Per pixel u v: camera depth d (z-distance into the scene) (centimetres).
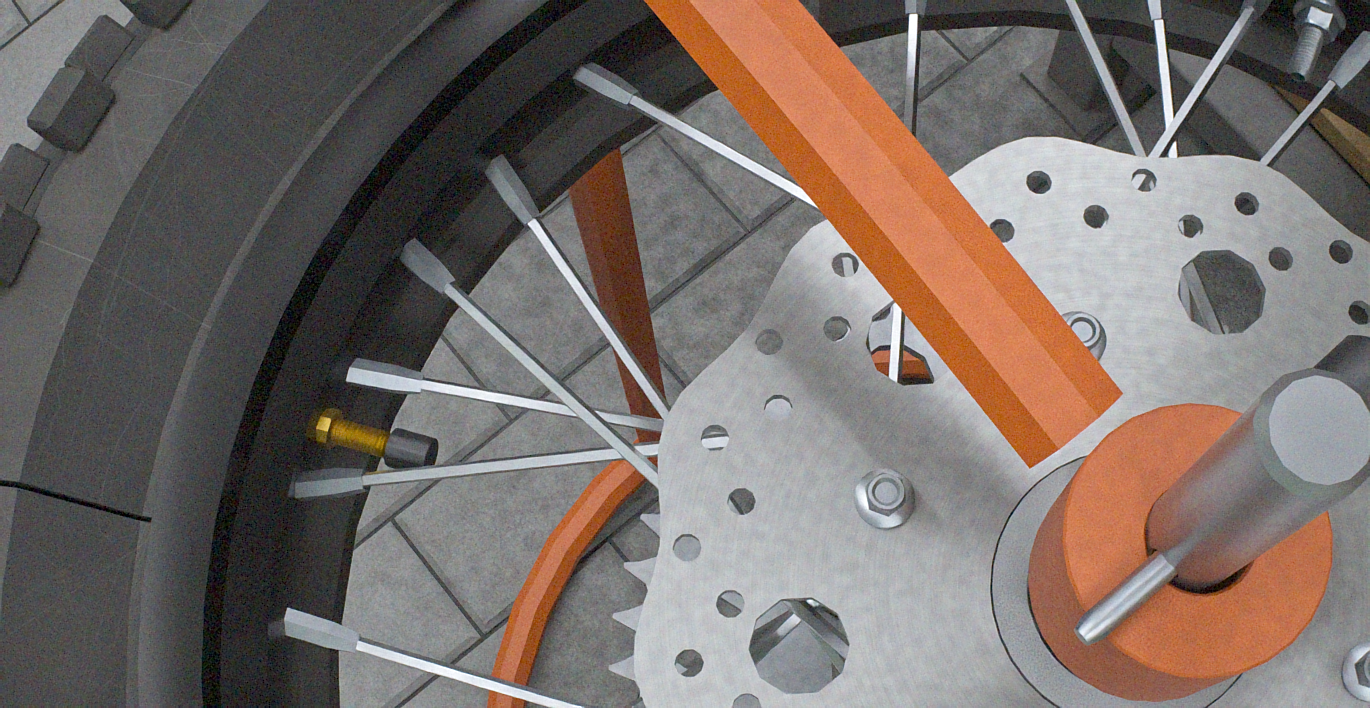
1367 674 32.1
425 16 44.0
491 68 44.2
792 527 34.6
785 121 29.9
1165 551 27.2
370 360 44.5
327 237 42.1
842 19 50.9
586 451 40.5
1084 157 36.8
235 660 40.1
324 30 42.6
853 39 51.8
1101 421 34.9
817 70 29.7
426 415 101.8
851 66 30.2
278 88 42.2
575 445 100.6
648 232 104.6
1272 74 50.4
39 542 38.0
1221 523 24.0
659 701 33.6
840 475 34.9
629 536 98.7
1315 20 45.2
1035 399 29.2
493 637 97.5
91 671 38.3
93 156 40.5
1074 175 36.7
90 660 38.3
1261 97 89.8
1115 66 100.4
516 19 43.6
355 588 98.6
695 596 34.3
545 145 49.6
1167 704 32.9
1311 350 35.1
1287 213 36.1
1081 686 33.2
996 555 34.1
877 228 29.6
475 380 102.9
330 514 46.8
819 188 30.1
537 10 43.7
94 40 42.7
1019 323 29.2
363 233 43.4
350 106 42.9
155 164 40.4
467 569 98.6
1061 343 29.4
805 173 30.2
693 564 34.5
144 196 40.3
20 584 37.4
